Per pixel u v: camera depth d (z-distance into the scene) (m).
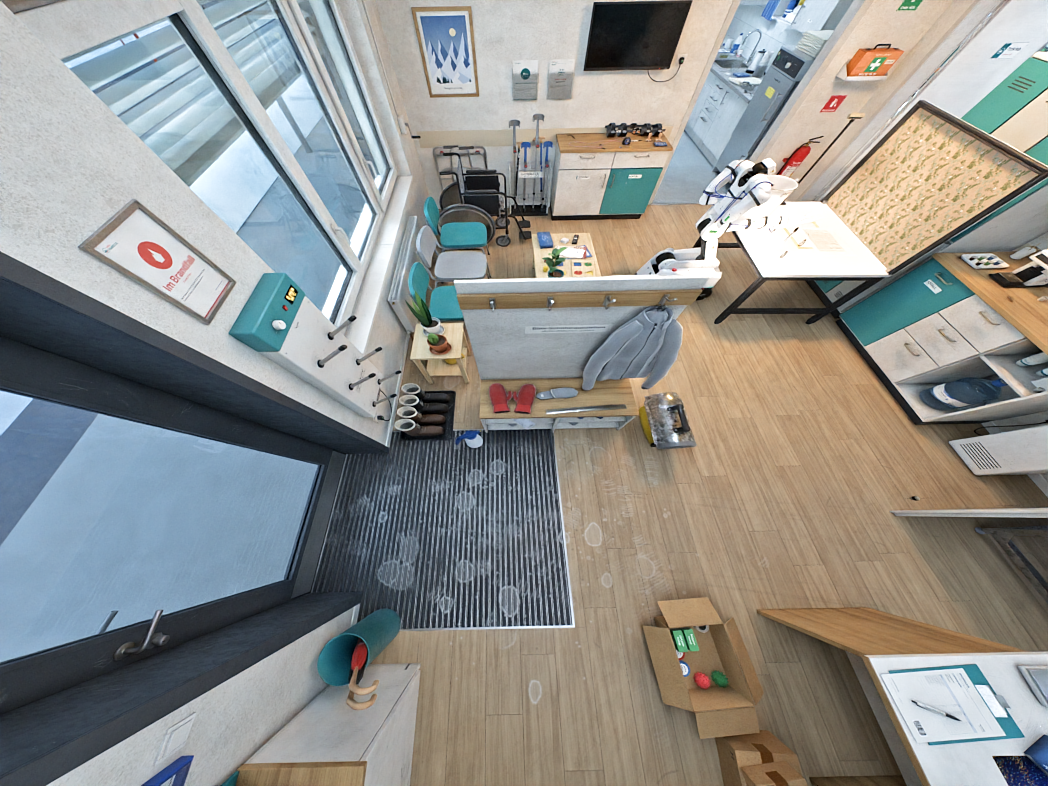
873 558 1.986
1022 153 1.770
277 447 1.689
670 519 2.119
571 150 3.163
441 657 1.754
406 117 3.173
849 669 1.709
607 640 1.785
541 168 3.637
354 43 2.341
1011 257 2.202
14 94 0.626
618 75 2.931
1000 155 1.854
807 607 1.856
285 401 1.325
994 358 2.053
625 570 1.965
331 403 1.679
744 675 1.556
